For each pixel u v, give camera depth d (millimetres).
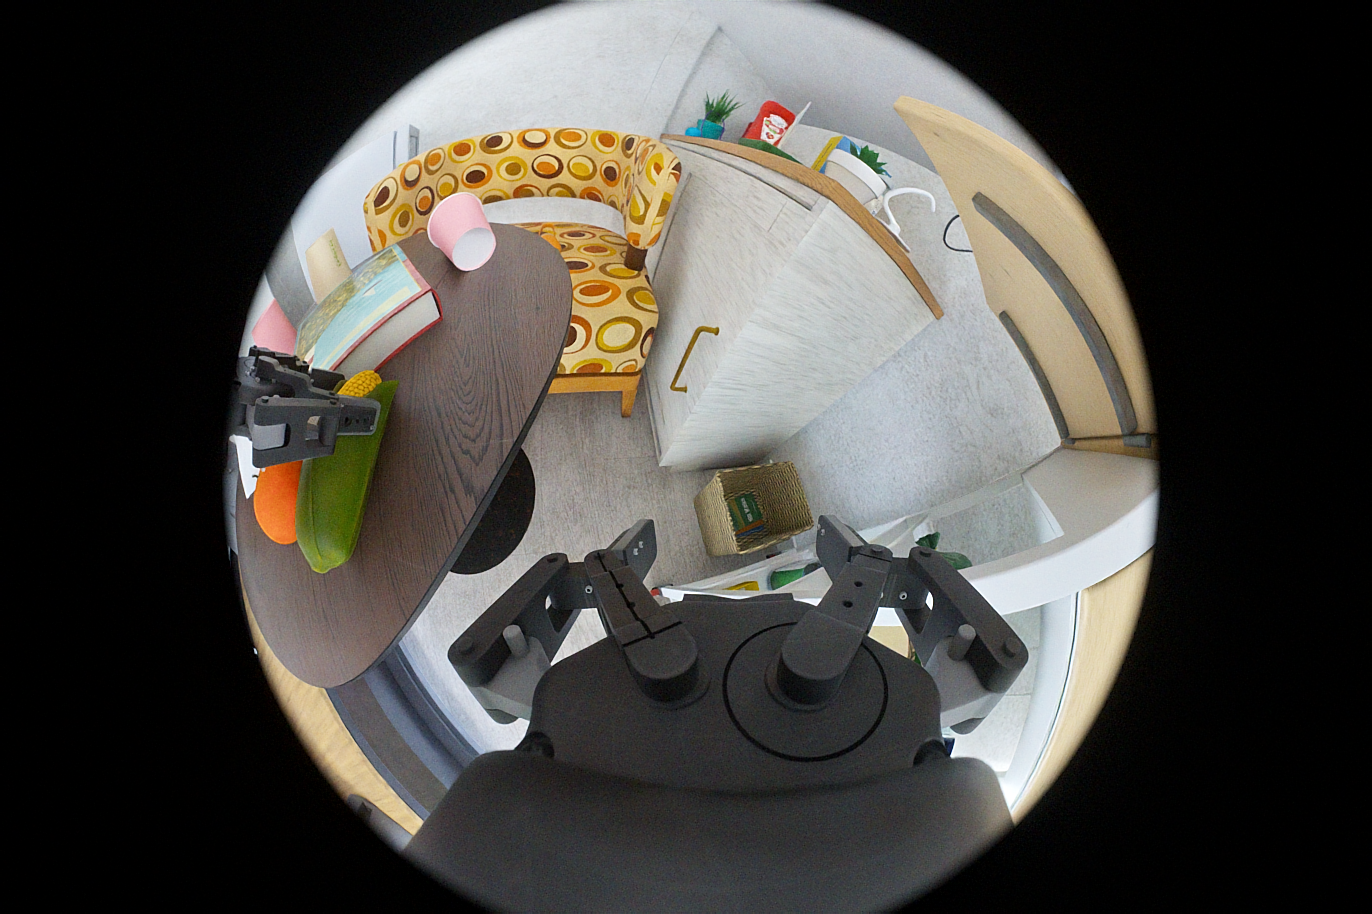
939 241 234
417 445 118
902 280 238
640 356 562
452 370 145
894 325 333
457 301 165
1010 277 71
